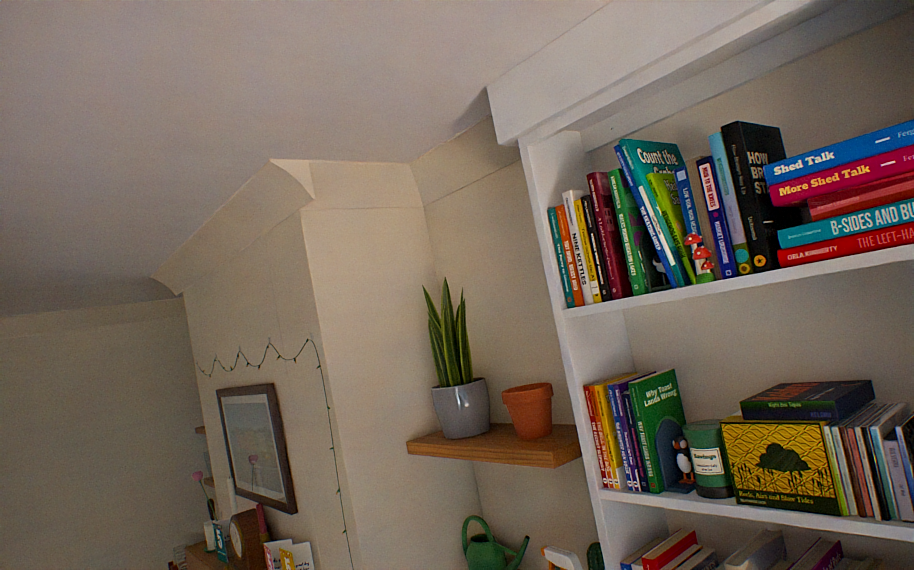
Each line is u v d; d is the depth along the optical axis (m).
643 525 1.159
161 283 2.784
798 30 0.907
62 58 0.807
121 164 1.227
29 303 2.639
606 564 1.098
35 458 2.931
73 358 3.105
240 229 1.767
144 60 0.852
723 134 0.859
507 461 1.256
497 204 1.505
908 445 0.729
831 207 0.759
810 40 0.895
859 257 0.728
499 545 1.482
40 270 2.040
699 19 0.831
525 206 1.429
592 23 0.972
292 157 1.391
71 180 1.262
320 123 1.218
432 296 1.716
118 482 3.132
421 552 1.546
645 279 1.002
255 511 1.900
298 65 0.957
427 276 1.718
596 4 0.944
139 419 3.246
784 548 1.004
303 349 1.578
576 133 1.247
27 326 2.976
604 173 1.062
